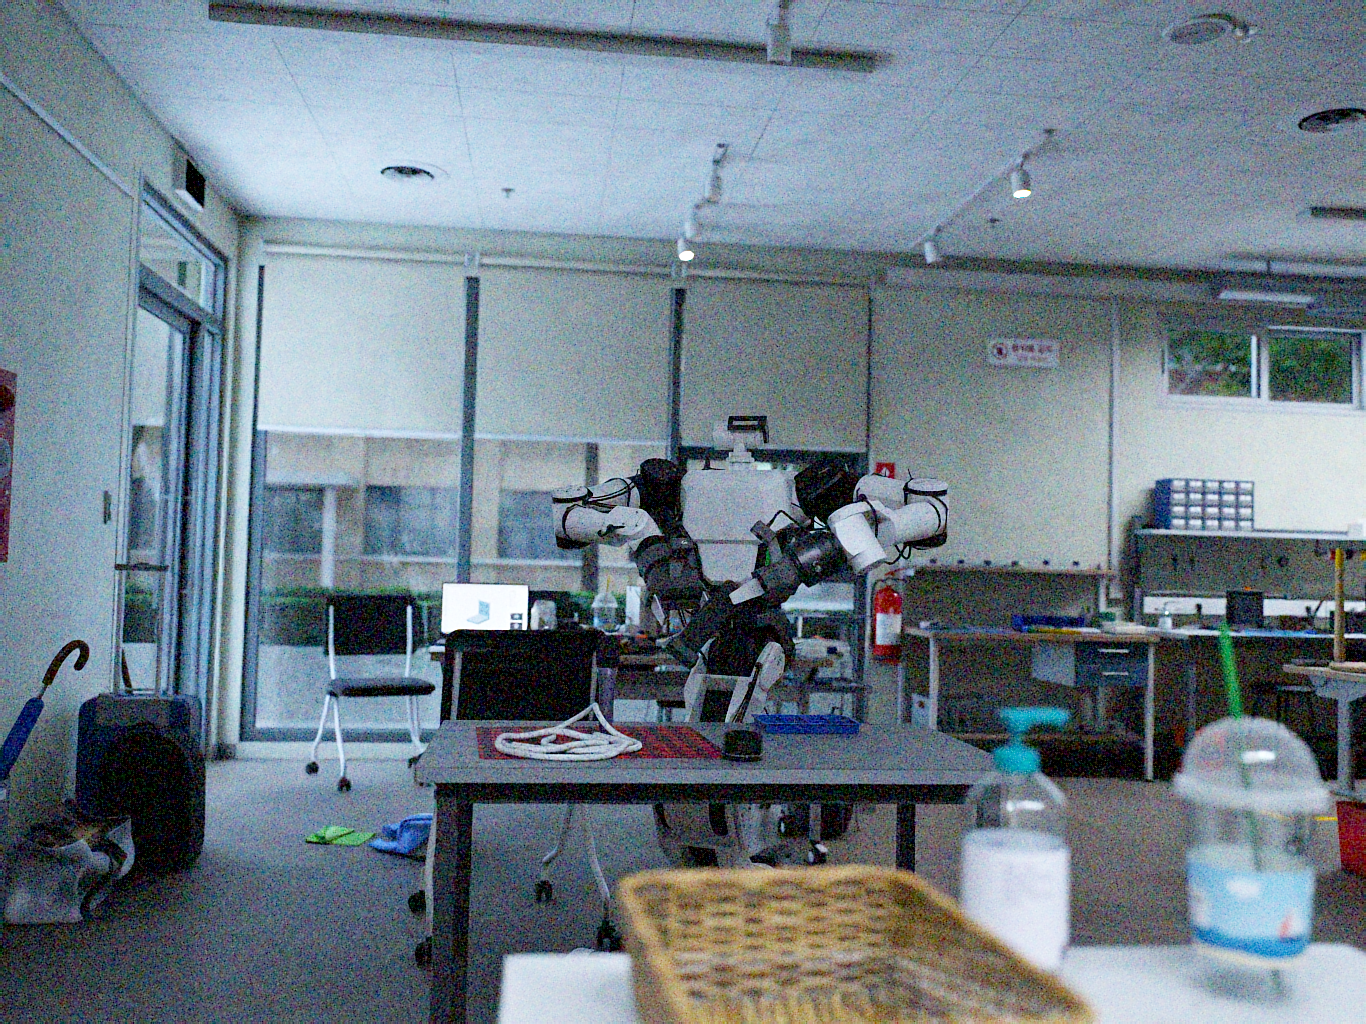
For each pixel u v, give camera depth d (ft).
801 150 16.265
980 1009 2.292
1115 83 13.797
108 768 12.675
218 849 13.625
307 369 20.030
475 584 15.042
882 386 21.314
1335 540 22.138
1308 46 12.724
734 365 20.937
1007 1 11.883
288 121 15.676
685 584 7.337
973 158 16.411
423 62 13.698
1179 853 14.637
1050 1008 2.072
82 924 10.786
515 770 6.066
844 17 12.313
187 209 17.214
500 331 20.462
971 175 17.117
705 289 20.947
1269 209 18.353
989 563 20.716
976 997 2.331
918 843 14.803
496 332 20.453
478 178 17.814
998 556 21.447
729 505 8.462
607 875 12.913
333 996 9.174
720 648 8.614
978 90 14.092
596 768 6.118
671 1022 1.979
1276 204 18.101
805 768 6.260
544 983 2.796
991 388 21.563
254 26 12.522
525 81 14.164
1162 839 15.391
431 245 20.434
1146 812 17.121
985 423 21.521
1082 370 21.791
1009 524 21.498
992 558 21.432
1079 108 14.561
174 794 12.673
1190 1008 2.744
